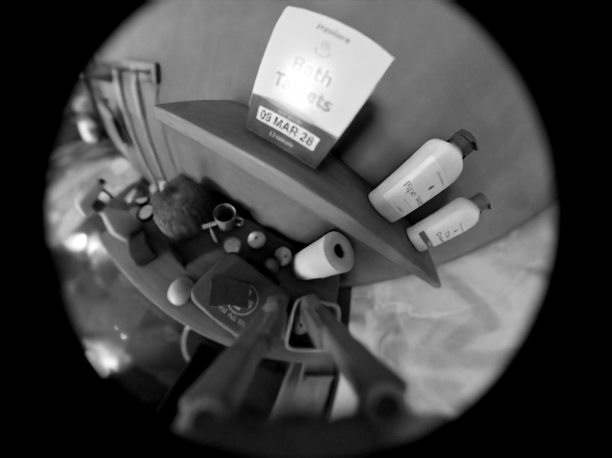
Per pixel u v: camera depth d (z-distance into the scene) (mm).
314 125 96
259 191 348
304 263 350
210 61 116
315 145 109
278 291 296
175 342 340
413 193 113
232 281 236
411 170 105
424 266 155
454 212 110
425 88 85
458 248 248
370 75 54
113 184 485
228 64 123
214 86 156
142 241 192
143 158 330
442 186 93
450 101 76
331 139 100
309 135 104
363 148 189
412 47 54
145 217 234
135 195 587
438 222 132
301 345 243
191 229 288
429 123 115
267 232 477
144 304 351
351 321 591
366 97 66
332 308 371
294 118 96
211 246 335
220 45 94
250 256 387
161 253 229
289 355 236
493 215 125
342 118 84
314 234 421
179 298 191
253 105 95
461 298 193
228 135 92
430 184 97
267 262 355
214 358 332
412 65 72
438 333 192
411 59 66
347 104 75
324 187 115
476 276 178
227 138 88
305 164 125
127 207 543
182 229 261
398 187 121
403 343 275
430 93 85
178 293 194
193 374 160
